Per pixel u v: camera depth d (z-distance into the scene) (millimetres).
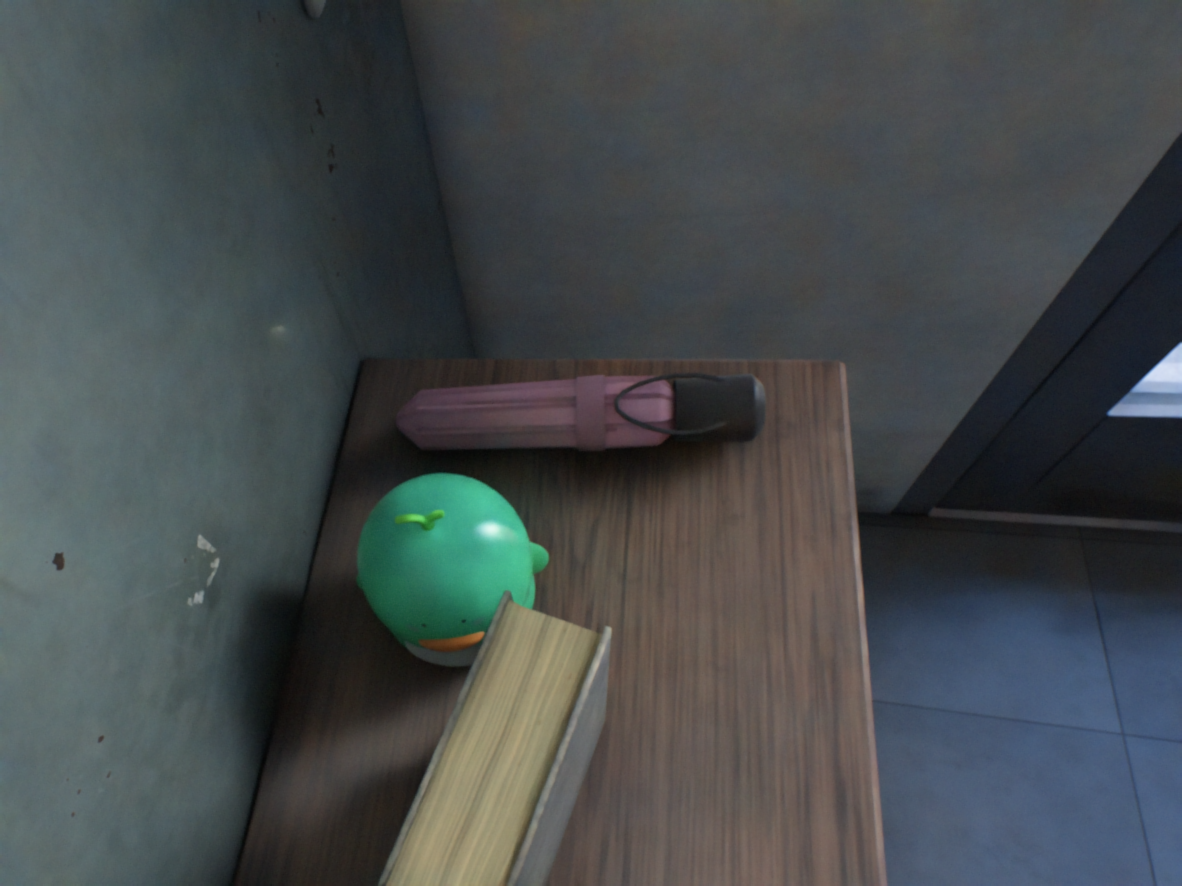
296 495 537
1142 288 800
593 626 487
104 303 329
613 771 445
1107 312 836
